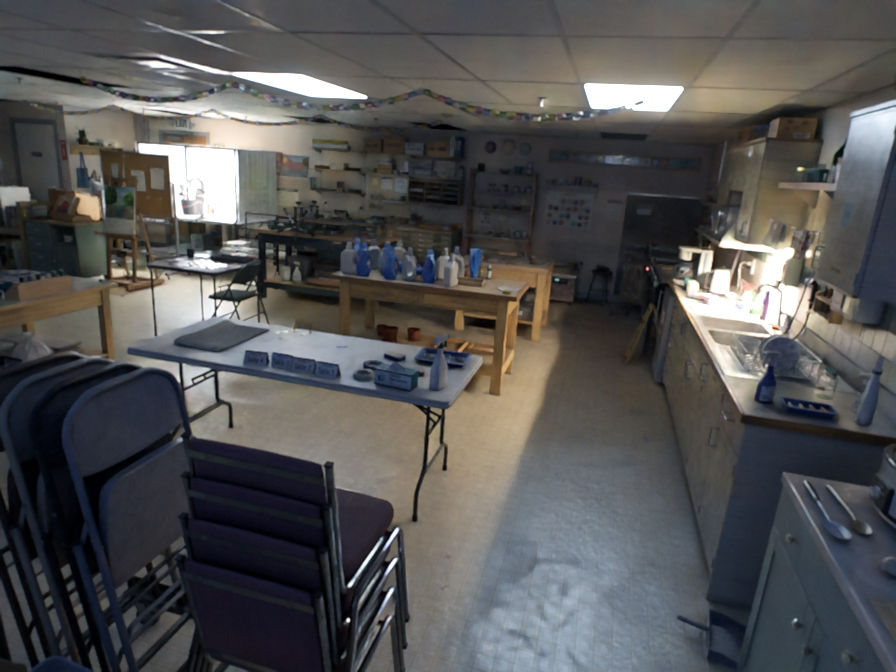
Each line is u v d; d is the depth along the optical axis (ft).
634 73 9.795
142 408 5.755
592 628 7.844
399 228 28.630
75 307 13.269
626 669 7.224
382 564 5.891
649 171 27.014
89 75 15.684
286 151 31.604
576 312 26.091
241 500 4.499
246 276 18.358
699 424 10.785
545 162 28.149
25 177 31.059
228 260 19.263
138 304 22.336
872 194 6.928
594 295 29.092
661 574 9.023
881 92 9.646
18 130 30.419
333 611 4.664
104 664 5.503
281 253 32.765
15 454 5.140
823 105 11.919
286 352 10.618
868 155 7.191
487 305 15.196
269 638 4.774
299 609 4.452
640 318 23.528
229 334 11.328
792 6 5.696
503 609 8.072
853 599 4.387
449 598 8.208
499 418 14.311
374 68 11.198
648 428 14.338
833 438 7.521
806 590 5.320
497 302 15.141
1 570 5.433
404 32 8.013
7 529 5.382
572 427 14.090
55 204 24.477
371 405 14.548
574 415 14.807
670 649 7.582
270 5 7.079
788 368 9.438
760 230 12.809
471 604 8.123
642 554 9.475
